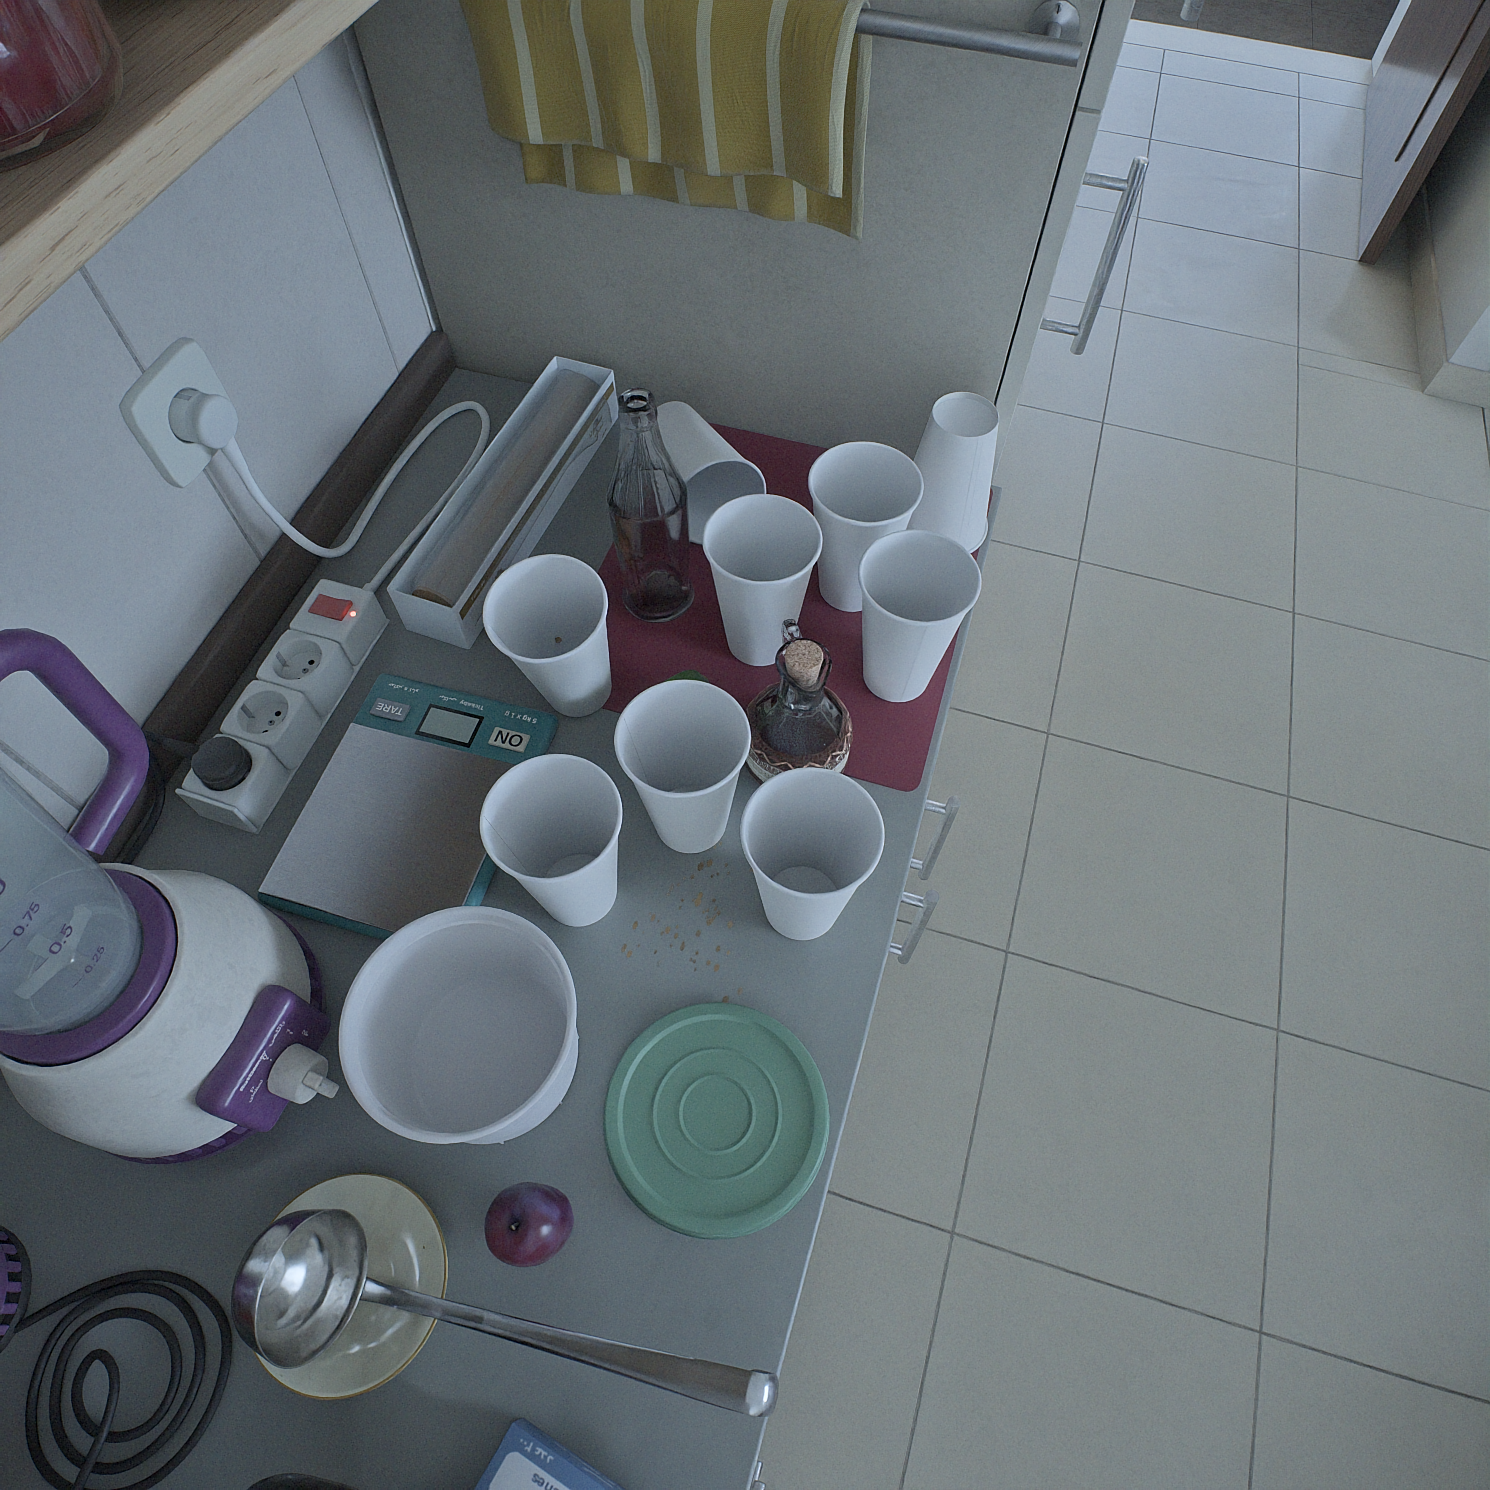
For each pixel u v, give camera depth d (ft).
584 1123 2.098
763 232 2.591
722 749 2.310
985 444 2.586
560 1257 1.965
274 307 2.509
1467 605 6.542
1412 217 8.721
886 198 2.409
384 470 3.103
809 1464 4.148
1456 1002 5.156
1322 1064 4.999
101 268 1.990
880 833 1.980
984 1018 5.140
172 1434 1.793
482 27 2.174
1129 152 9.446
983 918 5.423
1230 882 5.522
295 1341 1.816
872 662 2.515
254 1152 2.066
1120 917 5.421
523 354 3.224
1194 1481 4.096
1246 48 10.598
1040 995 5.200
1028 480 7.137
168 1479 1.765
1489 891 5.479
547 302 3.011
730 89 2.139
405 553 2.924
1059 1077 4.982
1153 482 7.126
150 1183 2.032
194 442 2.303
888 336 2.741
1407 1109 4.877
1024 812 5.756
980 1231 4.618
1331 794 5.806
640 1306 1.919
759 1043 2.153
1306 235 8.744
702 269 2.744
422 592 2.647
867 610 2.349
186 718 2.524
